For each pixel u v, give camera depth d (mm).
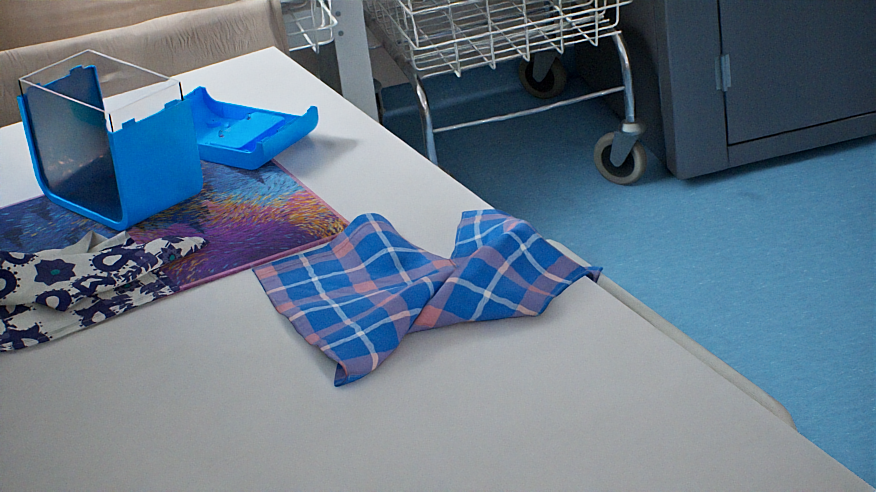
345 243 2005
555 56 4287
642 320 1841
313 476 1693
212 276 1992
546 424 1719
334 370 1828
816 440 3209
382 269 1963
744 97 3902
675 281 3666
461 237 2003
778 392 3333
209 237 2061
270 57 2435
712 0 3805
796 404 3298
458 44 4355
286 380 1823
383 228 1999
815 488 1602
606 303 1873
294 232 2049
